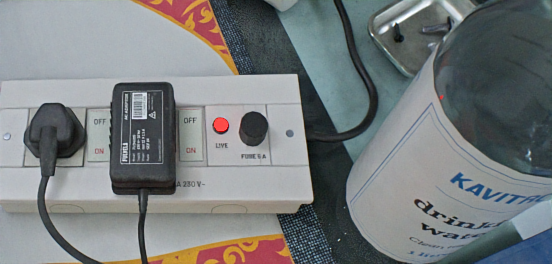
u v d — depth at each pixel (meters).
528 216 0.411
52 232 0.384
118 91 0.390
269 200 0.377
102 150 0.406
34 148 0.402
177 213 0.423
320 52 0.489
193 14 0.502
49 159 0.383
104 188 0.392
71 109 0.418
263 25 0.507
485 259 0.385
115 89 0.392
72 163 0.403
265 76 0.418
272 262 0.400
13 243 0.426
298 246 0.404
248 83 0.417
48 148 0.384
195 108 0.416
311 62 0.486
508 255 0.385
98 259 0.414
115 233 0.422
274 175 0.384
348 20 0.480
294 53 0.491
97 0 0.521
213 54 0.482
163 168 0.361
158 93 0.385
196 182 0.387
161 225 0.421
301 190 0.377
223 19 0.498
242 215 0.418
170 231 0.418
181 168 0.393
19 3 0.529
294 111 0.403
